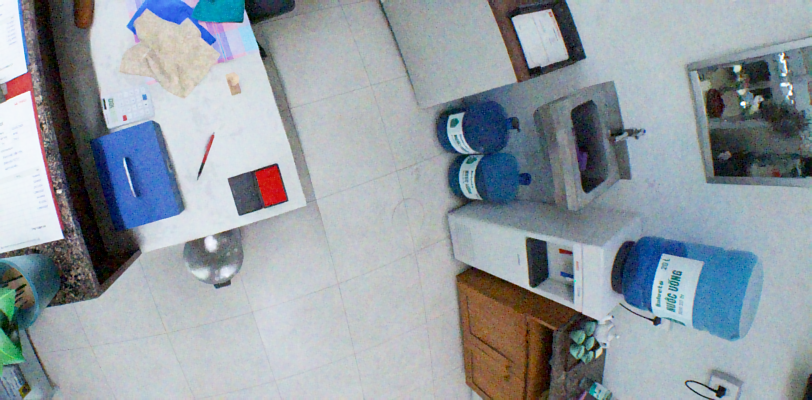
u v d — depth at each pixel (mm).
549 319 878
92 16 857
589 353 746
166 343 1572
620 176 736
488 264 1272
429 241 1596
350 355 1571
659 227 586
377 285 1587
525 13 848
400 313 1580
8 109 542
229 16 864
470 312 1410
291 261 1591
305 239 1596
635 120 648
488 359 1247
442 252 1594
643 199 649
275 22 1636
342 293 1585
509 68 889
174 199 769
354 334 1576
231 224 853
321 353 1571
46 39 823
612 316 706
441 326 1576
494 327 1205
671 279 418
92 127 862
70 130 857
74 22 843
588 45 771
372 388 1561
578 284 739
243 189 854
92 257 762
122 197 768
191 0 874
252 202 853
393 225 1599
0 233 533
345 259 1592
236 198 853
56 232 535
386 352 1571
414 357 1569
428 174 1610
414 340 1573
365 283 1587
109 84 866
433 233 1598
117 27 872
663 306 428
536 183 1208
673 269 422
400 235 1597
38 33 779
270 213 855
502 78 937
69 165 795
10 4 551
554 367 787
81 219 772
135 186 769
